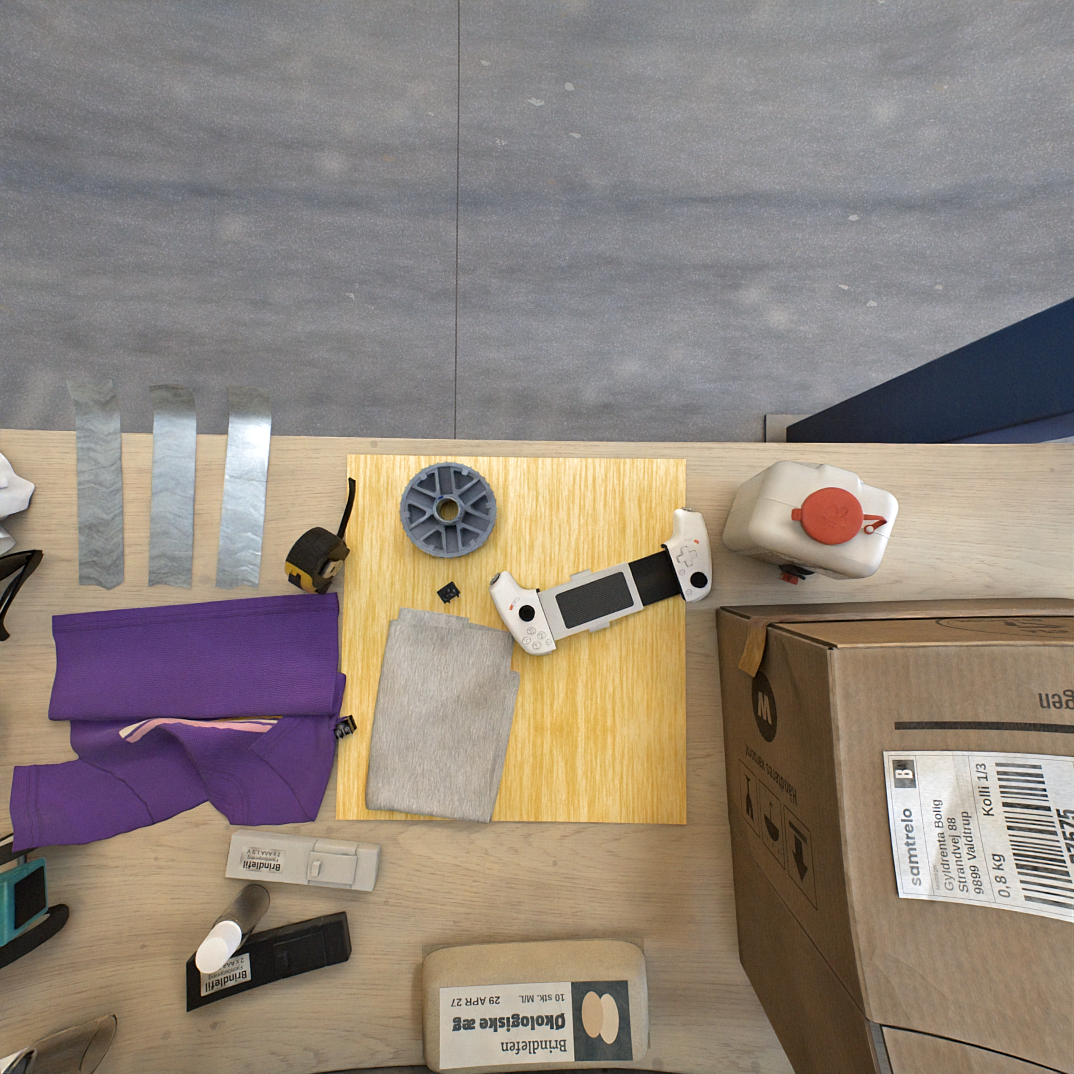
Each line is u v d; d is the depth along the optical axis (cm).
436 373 167.5
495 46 170.4
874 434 123.9
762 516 63.8
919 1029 49.0
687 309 168.0
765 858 66.2
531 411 167.1
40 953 78.6
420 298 168.2
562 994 71.3
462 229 168.8
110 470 80.2
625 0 170.7
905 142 169.3
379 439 80.5
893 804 49.3
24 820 75.4
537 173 169.3
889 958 49.1
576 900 78.5
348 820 78.9
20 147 169.4
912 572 79.8
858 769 49.5
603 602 76.9
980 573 79.8
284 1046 78.1
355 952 78.4
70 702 77.7
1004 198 168.7
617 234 168.7
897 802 49.3
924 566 79.8
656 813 78.5
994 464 80.3
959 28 170.0
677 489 79.9
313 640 79.3
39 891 73.5
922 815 49.3
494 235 168.7
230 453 80.3
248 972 76.3
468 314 168.0
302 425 167.1
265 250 168.7
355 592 79.5
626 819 78.5
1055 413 83.9
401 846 78.8
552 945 74.7
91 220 168.9
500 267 168.4
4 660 79.6
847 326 167.7
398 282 168.3
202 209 169.0
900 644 49.7
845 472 63.5
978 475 80.2
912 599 79.7
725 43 170.3
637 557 79.6
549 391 167.3
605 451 80.4
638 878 78.6
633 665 79.1
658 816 78.5
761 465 80.3
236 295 168.3
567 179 169.2
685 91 169.9
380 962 78.3
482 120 169.7
